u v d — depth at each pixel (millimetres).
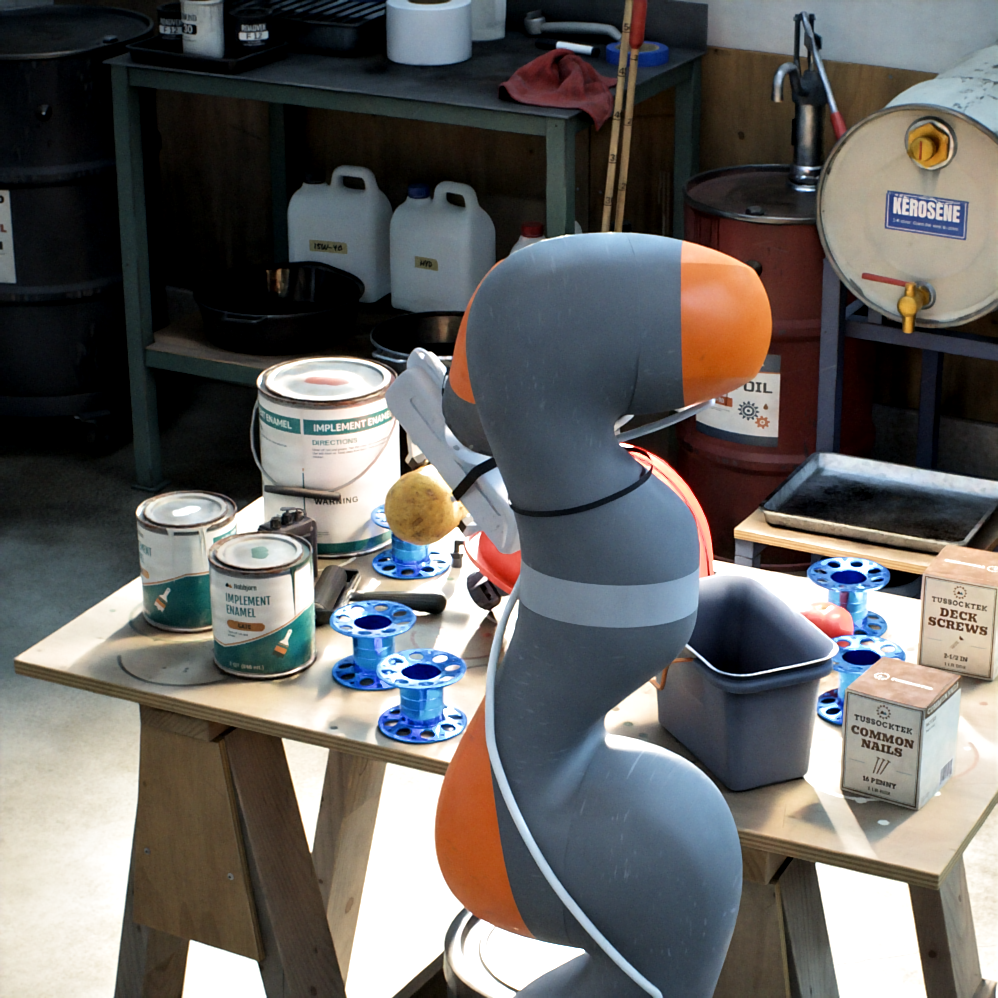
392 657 2597
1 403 5147
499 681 1995
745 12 4804
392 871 3768
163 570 2755
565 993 2081
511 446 1897
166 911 2813
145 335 4937
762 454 4663
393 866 3781
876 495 4214
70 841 3827
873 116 4014
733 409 4646
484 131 5127
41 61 4867
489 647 2764
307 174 5157
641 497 1923
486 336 1873
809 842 2399
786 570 4754
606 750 2019
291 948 2789
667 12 4817
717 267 1889
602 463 1904
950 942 2903
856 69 4745
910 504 4182
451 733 2577
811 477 4276
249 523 3058
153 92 5124
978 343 4206
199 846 2750
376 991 3481
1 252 5023
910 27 4678
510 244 5201
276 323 4858
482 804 2000
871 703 2435
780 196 4659
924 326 4115
